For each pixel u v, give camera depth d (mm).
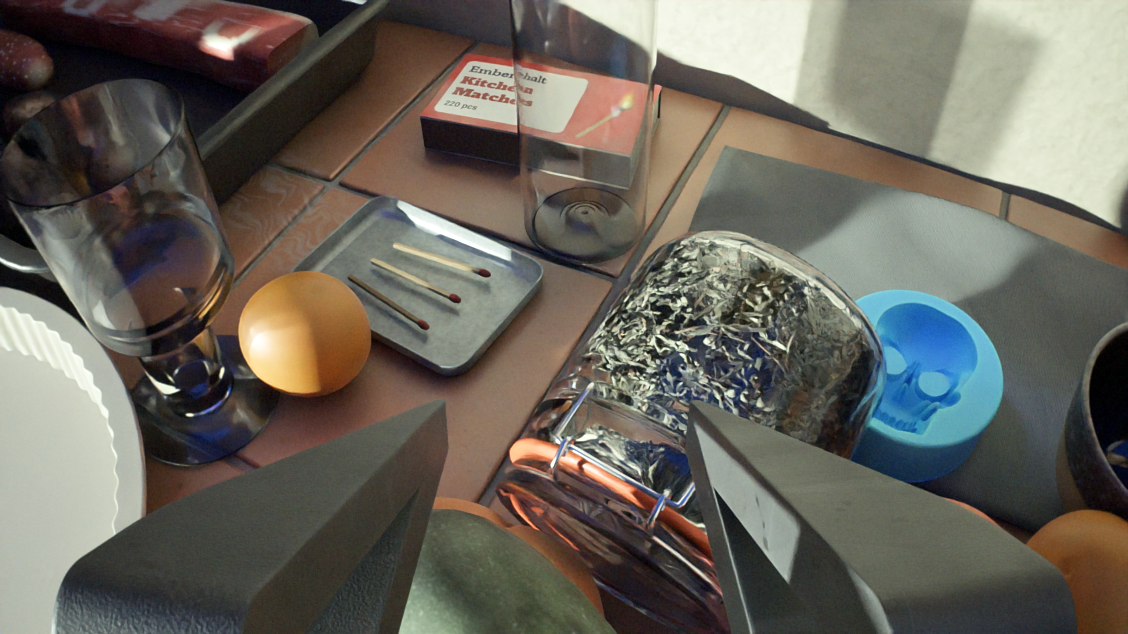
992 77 397
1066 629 67
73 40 544
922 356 334
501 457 332
